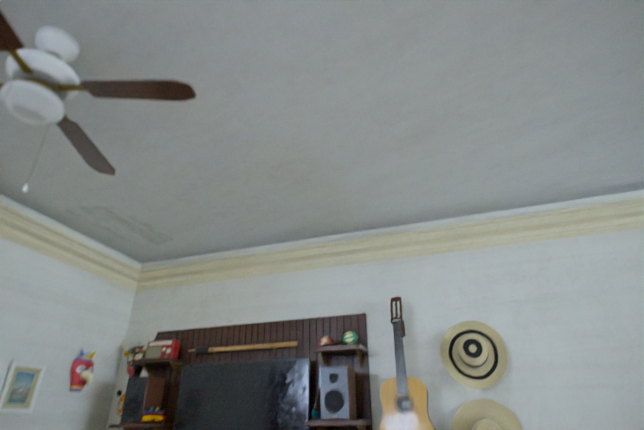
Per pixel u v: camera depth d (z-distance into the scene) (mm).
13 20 1433
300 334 2842
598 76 1690
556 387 2268
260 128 1962
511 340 2441
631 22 1465
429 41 1529
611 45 1553
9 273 2528
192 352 3047
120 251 3293
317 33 1493
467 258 2738
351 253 2960
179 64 1613
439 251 2806
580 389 2230
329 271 3017
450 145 2095
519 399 2298
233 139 2035
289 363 2668
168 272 3344
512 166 2270
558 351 2340
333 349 2522
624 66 1644
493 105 1837
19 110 1324
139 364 2997
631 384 2170
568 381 2263
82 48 1541
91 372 2925
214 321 3138
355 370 2620
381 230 2965
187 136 2010
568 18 1448
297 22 1452
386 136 2025
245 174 2315
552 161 2231
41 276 2724
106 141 2039
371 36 1507
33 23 1444
